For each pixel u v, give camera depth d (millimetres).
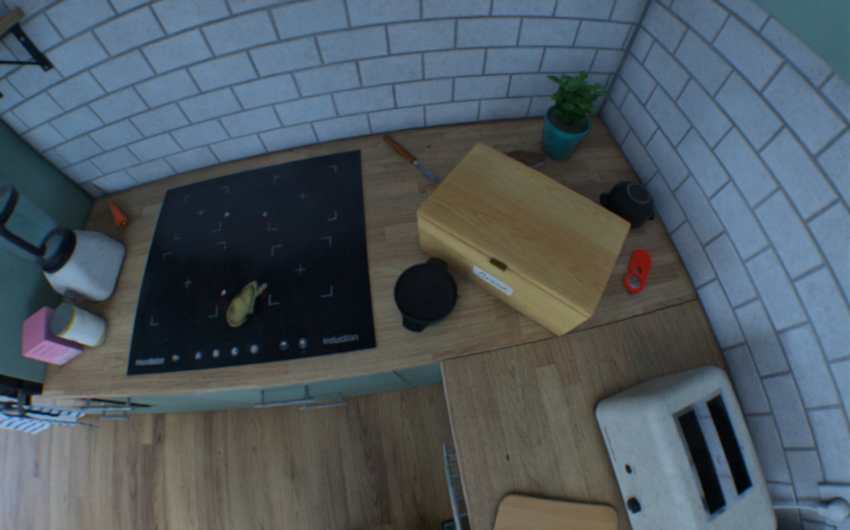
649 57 641
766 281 461
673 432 353
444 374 570
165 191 760
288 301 623
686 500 313
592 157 822
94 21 382
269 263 660
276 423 1298
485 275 588
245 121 704
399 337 600
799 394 395
